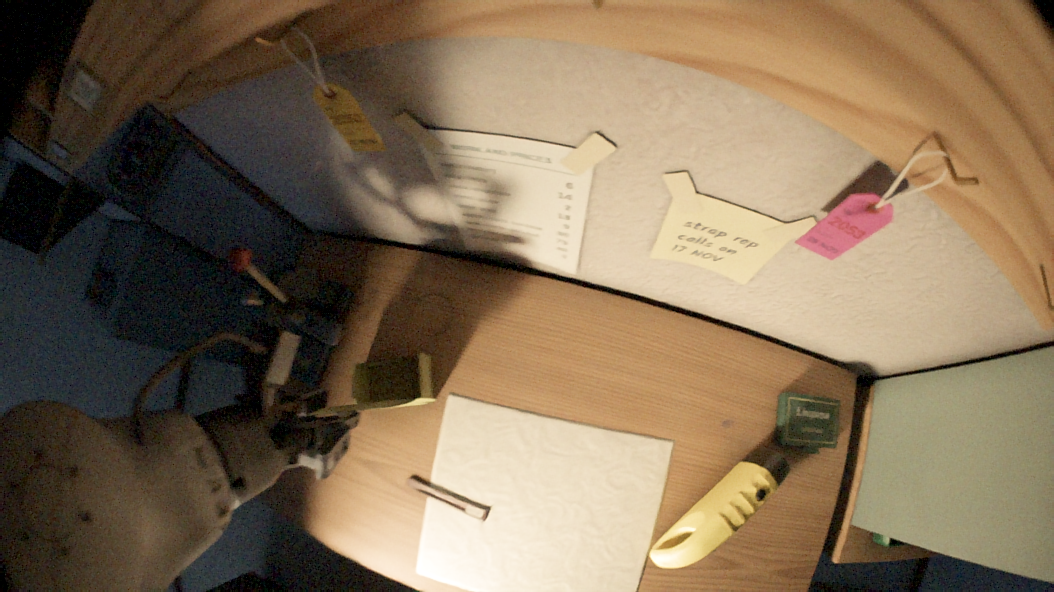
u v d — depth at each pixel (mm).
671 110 153
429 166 259
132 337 613
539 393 415
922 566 1026
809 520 375
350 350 430
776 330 400
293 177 303
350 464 404
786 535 373
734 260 279
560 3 91
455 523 390
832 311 295
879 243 172
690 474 394
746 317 396
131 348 897
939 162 76
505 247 397
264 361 190
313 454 224
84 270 501
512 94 169
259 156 256
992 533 121
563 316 431
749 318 395
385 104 187
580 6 91
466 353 425
